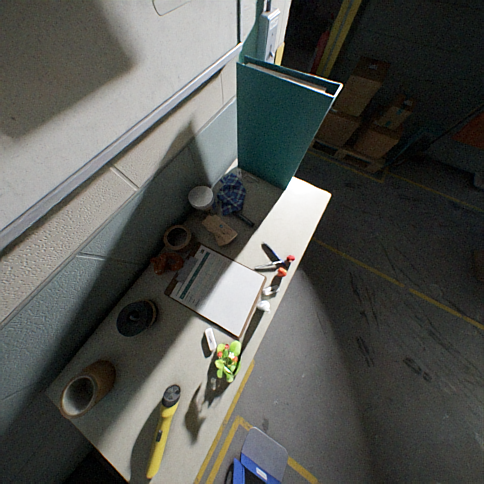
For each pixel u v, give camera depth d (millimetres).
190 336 386
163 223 423
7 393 281
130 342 381
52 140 160
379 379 1147
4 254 184
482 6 1092
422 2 1186
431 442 1030
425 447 1022
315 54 1547
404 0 1215
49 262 230
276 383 1136
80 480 891
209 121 372
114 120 197
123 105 197
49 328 287
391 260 1466
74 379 317
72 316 318
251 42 358
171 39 205
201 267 441
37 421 394
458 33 1212
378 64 1392
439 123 1652
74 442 685
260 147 440
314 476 973
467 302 1338
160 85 223
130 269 402
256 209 516
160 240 453
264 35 357
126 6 157
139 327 349
